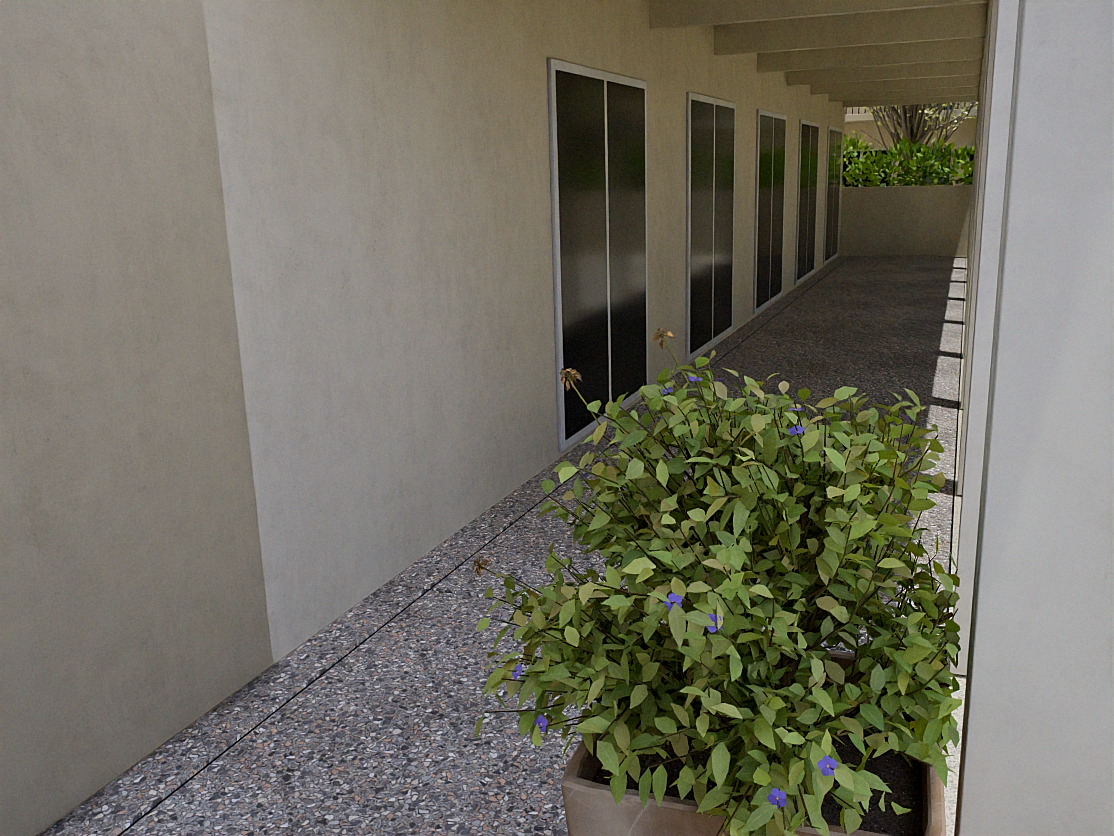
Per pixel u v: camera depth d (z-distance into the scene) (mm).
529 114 5651
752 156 11484
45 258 2735
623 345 7404
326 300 3959
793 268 14780
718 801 1221
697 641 1206
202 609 3409
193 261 3262
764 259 12411
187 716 3374
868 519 1274
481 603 4278
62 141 2762
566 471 1388
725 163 10100
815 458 1272
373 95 4174
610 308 7076
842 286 15015
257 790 3010
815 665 1230
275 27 3566
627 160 7213
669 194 8400
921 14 8769
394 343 4457
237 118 3412
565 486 5837
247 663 3650
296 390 3816
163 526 3213
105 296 2936
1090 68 1181
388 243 4357
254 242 3535
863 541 1344
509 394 5644
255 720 3401
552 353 6203
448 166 4813
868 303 13115
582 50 6343
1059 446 1290
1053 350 1266
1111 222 1209
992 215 3166
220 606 3493
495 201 5317
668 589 1237
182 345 3240
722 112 9837
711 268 9832
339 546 4156
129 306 3023
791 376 8709
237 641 3590
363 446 4277
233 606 3557
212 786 3037
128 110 2970
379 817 2868
